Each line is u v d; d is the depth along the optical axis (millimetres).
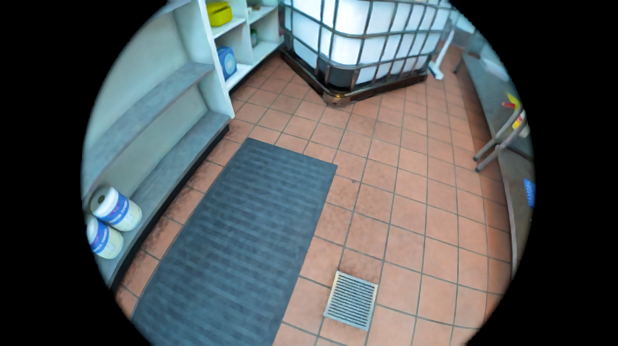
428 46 1512
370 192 1147
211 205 1044
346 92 1472
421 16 1202
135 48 664
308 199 1096
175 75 891
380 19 1100
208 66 939
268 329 761
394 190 1163
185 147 1080
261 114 1462
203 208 1034
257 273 880
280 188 1125
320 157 1269
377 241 993
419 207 1110
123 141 651
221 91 1084
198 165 1176
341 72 1340
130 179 872
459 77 2033
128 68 677
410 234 1020
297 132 1379
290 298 836
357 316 806
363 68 1367
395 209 1096
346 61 1272
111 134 669
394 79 1633
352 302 836
